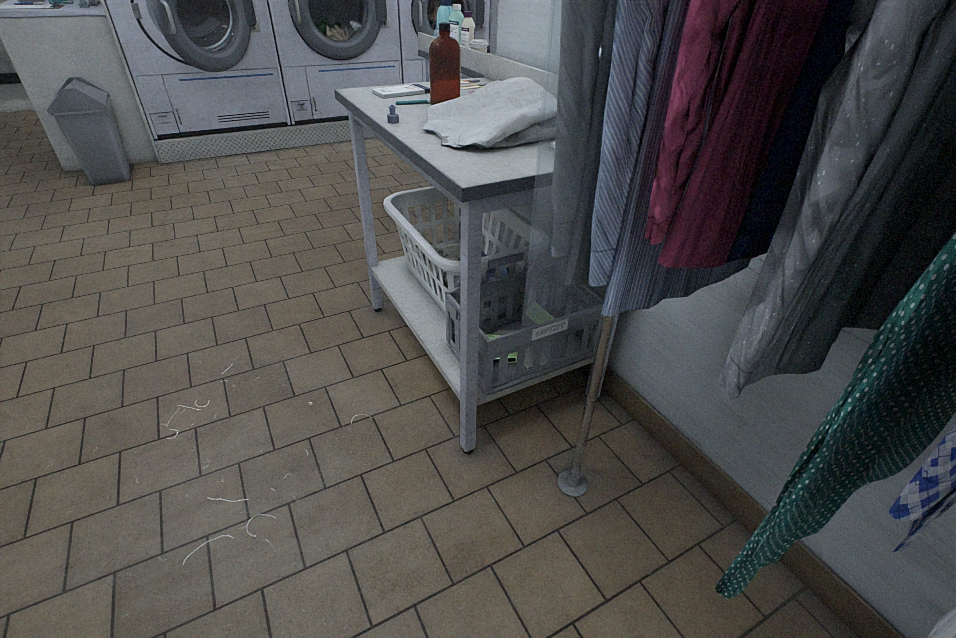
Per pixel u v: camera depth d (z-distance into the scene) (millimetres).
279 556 1243
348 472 1448
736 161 606
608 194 655
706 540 1307
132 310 2056
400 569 1225
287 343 1911
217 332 1954
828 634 1132
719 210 636
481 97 1327
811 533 749
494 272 1691
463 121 1283
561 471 1470
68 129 2870
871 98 374
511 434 1578
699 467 1432
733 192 632
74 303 2085
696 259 673
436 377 1780
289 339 1931
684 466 1487
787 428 1157
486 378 1361
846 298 541
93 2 3082
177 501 1358
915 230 602
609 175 636
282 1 3284
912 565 990
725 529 1334
